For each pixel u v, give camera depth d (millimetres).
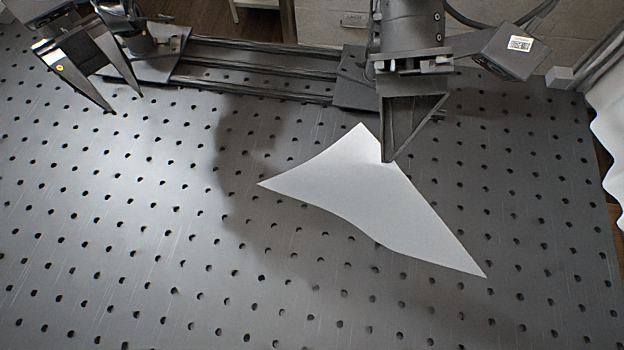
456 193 690
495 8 1251
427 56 298
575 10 1212
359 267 630
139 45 810
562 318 583
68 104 820
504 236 648
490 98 792
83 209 698
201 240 662
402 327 584
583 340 578
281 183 487
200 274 633
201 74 850
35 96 834
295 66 826
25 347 587
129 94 829
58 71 462
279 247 651
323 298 608
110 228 678
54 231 678
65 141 773
